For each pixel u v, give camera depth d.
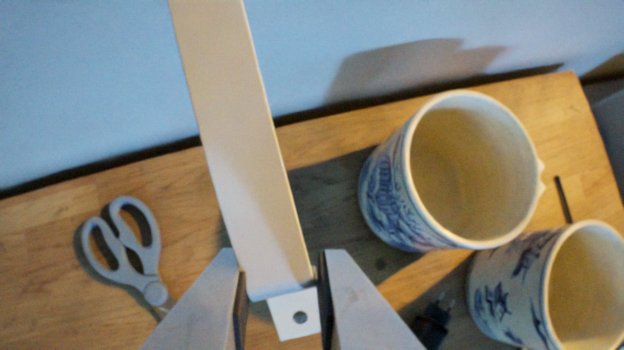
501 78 0.595
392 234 0.418
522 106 0.550
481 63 0.497
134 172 0.434
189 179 0.444
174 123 0.406
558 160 0.544
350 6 0.284
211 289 0.109
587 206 0.540
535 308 0.340
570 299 0.449
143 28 0.233
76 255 0.403
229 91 0.111
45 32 0.198
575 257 0.440
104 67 0.259
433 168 0.493
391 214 0.385
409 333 0.095
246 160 0.115
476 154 0.444
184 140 0.467
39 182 0.434
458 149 0.468
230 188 0.116
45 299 0.386
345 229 0.465
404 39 0.367
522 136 0.364
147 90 0.316
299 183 0.466
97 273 0.404
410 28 0.346
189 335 0.091
